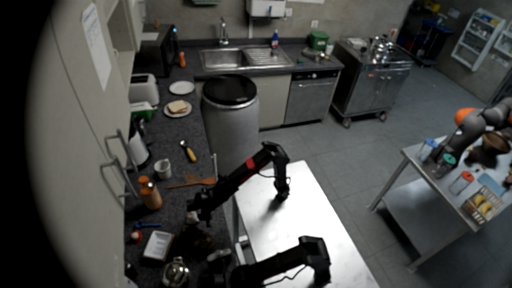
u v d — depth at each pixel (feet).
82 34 1.566
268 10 7.625
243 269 2.374
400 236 7.191
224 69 7.185
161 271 3.017
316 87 9.054
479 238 7.464
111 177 1.836
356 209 7.702
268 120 9.235
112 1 2.994
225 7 7.655
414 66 17.866
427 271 6.431
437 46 16.721
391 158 9.785
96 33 1.886
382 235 7.137
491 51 14.412
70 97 1.305
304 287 3.120
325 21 9.523
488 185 5.510
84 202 1.274
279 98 8.714
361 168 9.094
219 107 5.824
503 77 14.016
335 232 3.808
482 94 15.479
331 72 8.837
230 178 3.042
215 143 6.543
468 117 5.152
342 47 9.614
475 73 15.683
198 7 7.308
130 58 3.752
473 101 15.313
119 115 2.373
